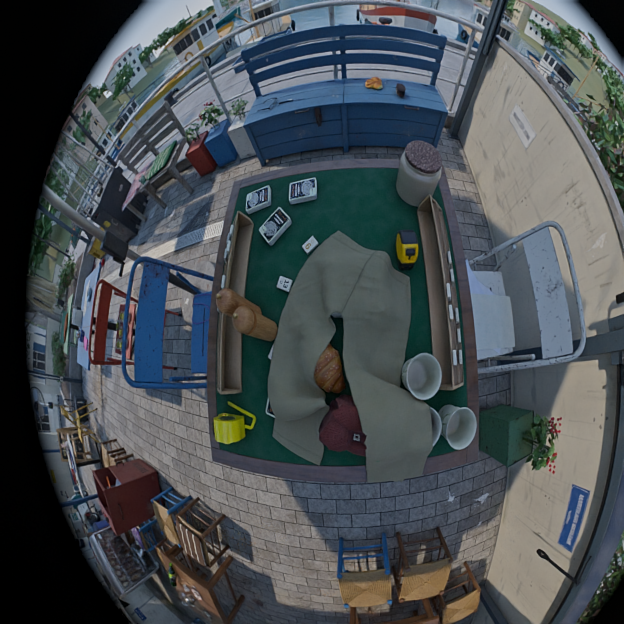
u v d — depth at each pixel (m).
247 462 0.422
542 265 0.529
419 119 1.163
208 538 0.917
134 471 0.740
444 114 1.077
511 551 0.732
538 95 0.490
